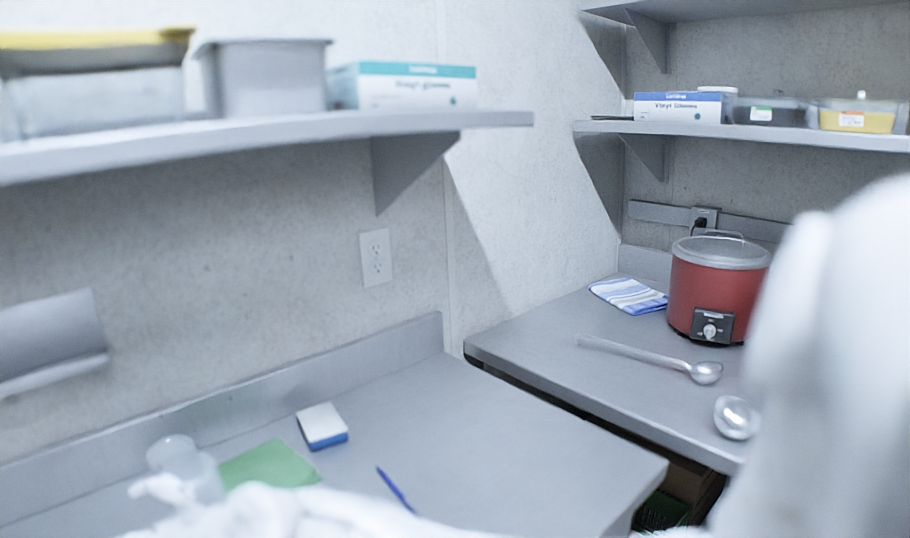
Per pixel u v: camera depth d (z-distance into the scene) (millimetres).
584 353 1080
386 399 929
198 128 434
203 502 510
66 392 616
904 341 78
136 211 646
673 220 1426
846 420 96
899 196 134
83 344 620
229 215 749
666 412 836
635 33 1379
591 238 1490
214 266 749
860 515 80
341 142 859
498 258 1215
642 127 1115
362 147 891
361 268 949
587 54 1293
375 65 631
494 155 1129
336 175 868
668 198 1449
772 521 224
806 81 1046
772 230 1194
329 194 867
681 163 1387
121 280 649
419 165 795
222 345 784
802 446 199
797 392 196
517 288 1291
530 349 1113
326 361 910
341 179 877
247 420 817
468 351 1176
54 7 510
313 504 364
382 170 885
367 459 754
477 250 1158
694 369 949
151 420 696
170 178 671
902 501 74
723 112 1014
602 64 1351
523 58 1125
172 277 704
